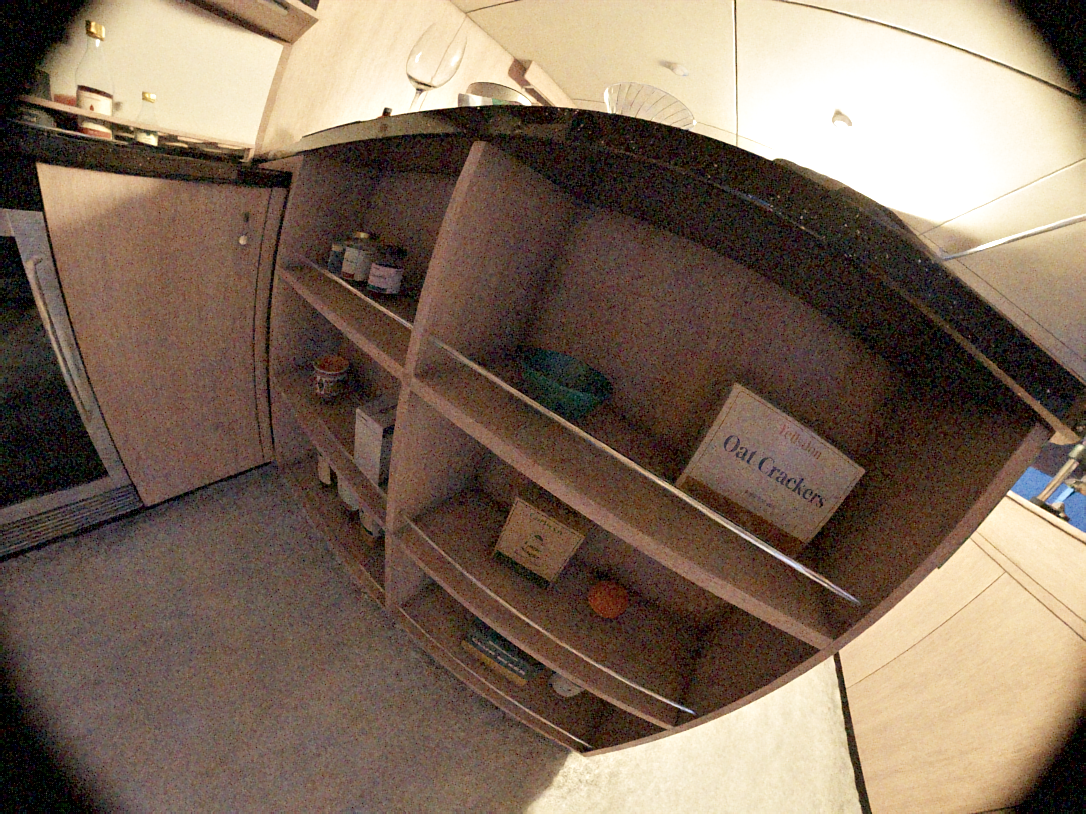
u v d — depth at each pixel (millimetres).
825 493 264
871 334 238
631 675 380
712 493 322
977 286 702
